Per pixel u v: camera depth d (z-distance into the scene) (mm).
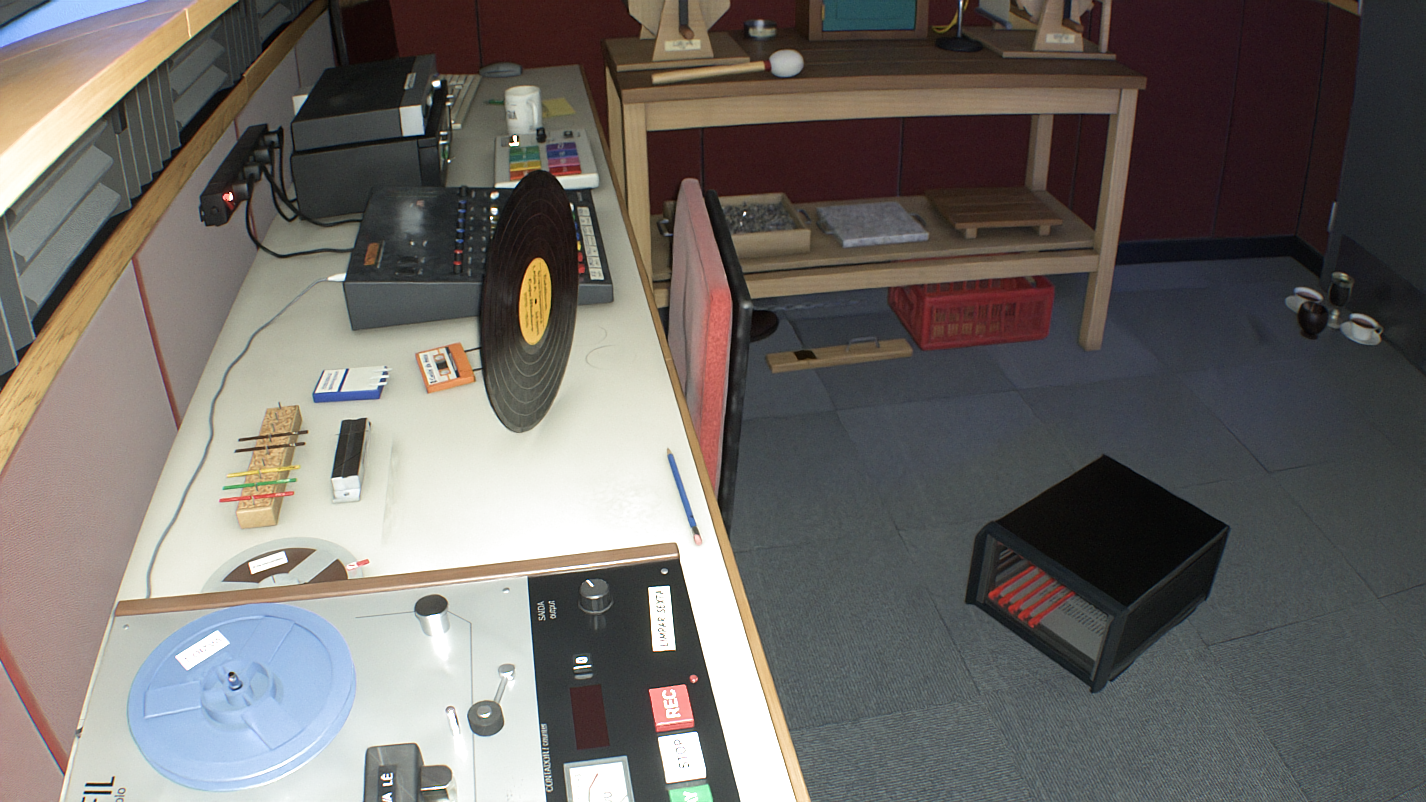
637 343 1460
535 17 2742
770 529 2339
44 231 929
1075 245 2859
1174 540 1937
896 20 2731
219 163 1596
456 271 1510
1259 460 2519
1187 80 3167
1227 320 3162
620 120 2857
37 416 896
